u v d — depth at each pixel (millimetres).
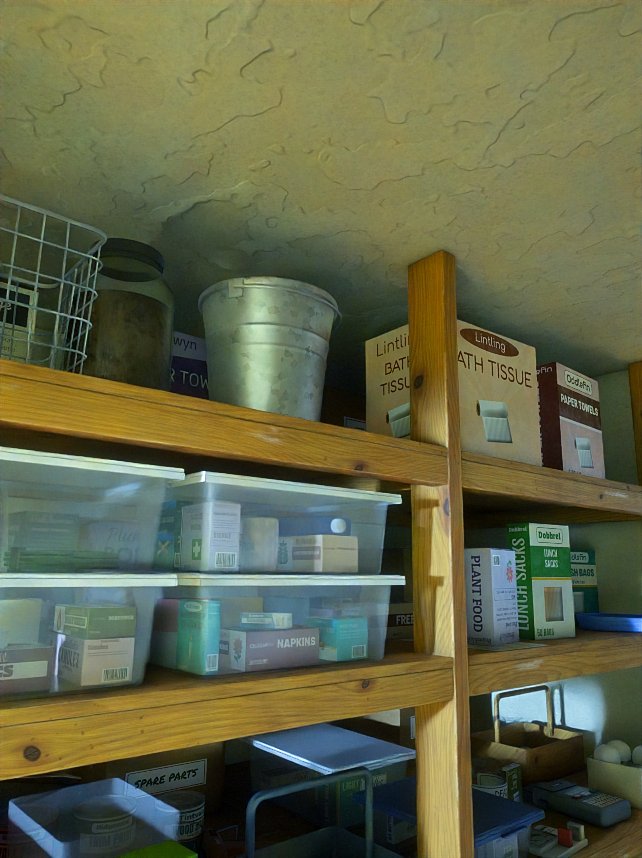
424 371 1186
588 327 1574
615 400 1905
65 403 707
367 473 990
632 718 1744
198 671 825
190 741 741
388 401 1379
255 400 998
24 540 1153
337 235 1157
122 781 1297
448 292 1188
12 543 1184
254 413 866
